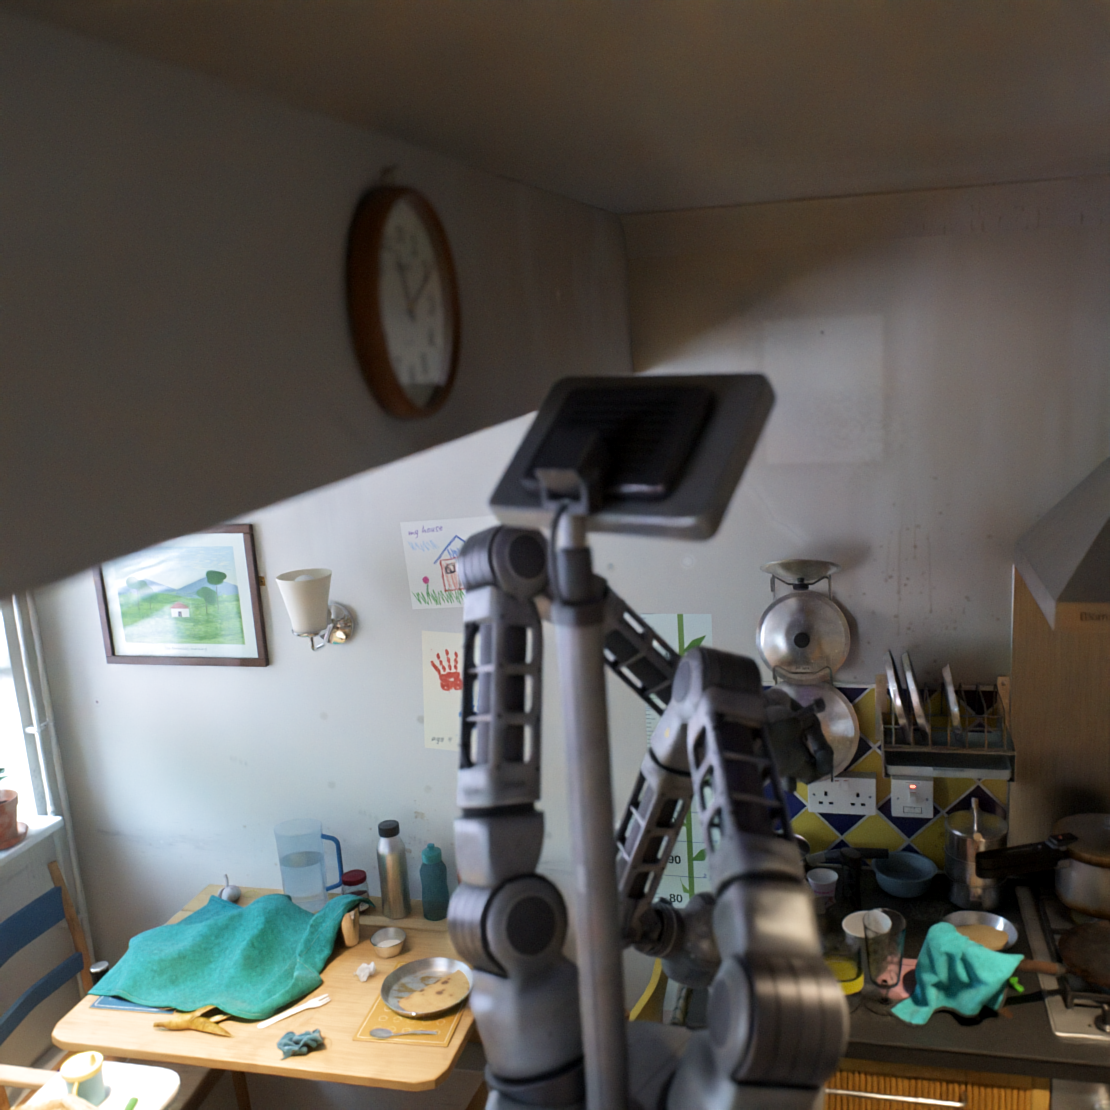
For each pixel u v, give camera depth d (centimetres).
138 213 74.9
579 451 115.9
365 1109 287.3
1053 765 236.3
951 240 219.8
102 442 71.1
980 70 99.5
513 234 156.8
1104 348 217.5
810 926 127.4
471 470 254.1
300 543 268.6
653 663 165.5
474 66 85.6
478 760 149.5
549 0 68.8
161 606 281.0
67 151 68.2
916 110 119.4
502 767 146.1
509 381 154.6
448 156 132.0
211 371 83.2
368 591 267.0
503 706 148.0
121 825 299.9
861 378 229.5
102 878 305.4
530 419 248.2
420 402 115.5
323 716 277.6
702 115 114.2
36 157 65.6
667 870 264.2
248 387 88.3
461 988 241.1
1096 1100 187.4
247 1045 228.8
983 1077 191.4
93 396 70.3
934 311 223.4
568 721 122.4
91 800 300.5
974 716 237.3
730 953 127.4
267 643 276.8
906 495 232.5
